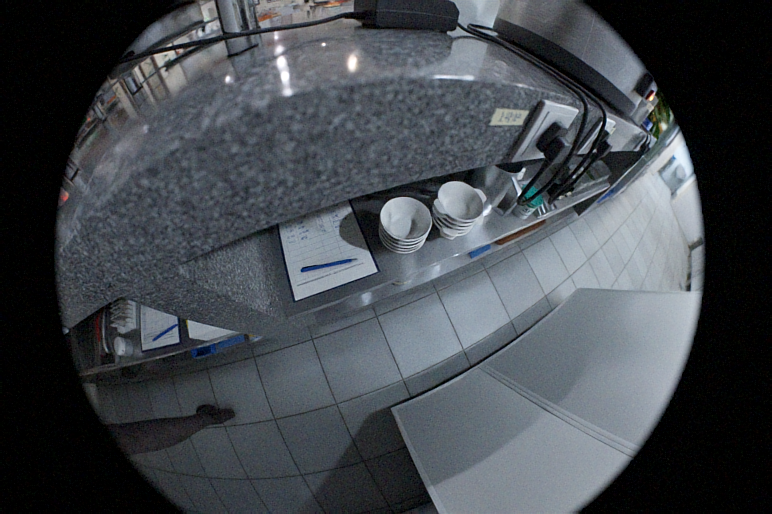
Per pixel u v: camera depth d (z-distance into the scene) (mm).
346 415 756
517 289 1012
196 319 267
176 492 358
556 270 1067
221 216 137
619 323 464
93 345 321
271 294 437
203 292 213
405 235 498
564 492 137
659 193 1933
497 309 967
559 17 133
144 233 104
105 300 118
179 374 730
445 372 846
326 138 123
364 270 534
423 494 585
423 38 160
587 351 473
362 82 97
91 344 318
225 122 83
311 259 539
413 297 982
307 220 585
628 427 155
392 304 965
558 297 997
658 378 175
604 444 171
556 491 152
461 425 479
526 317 951
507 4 199
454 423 497
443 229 514
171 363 667
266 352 843
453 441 430
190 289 194
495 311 963
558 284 1030
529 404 432
